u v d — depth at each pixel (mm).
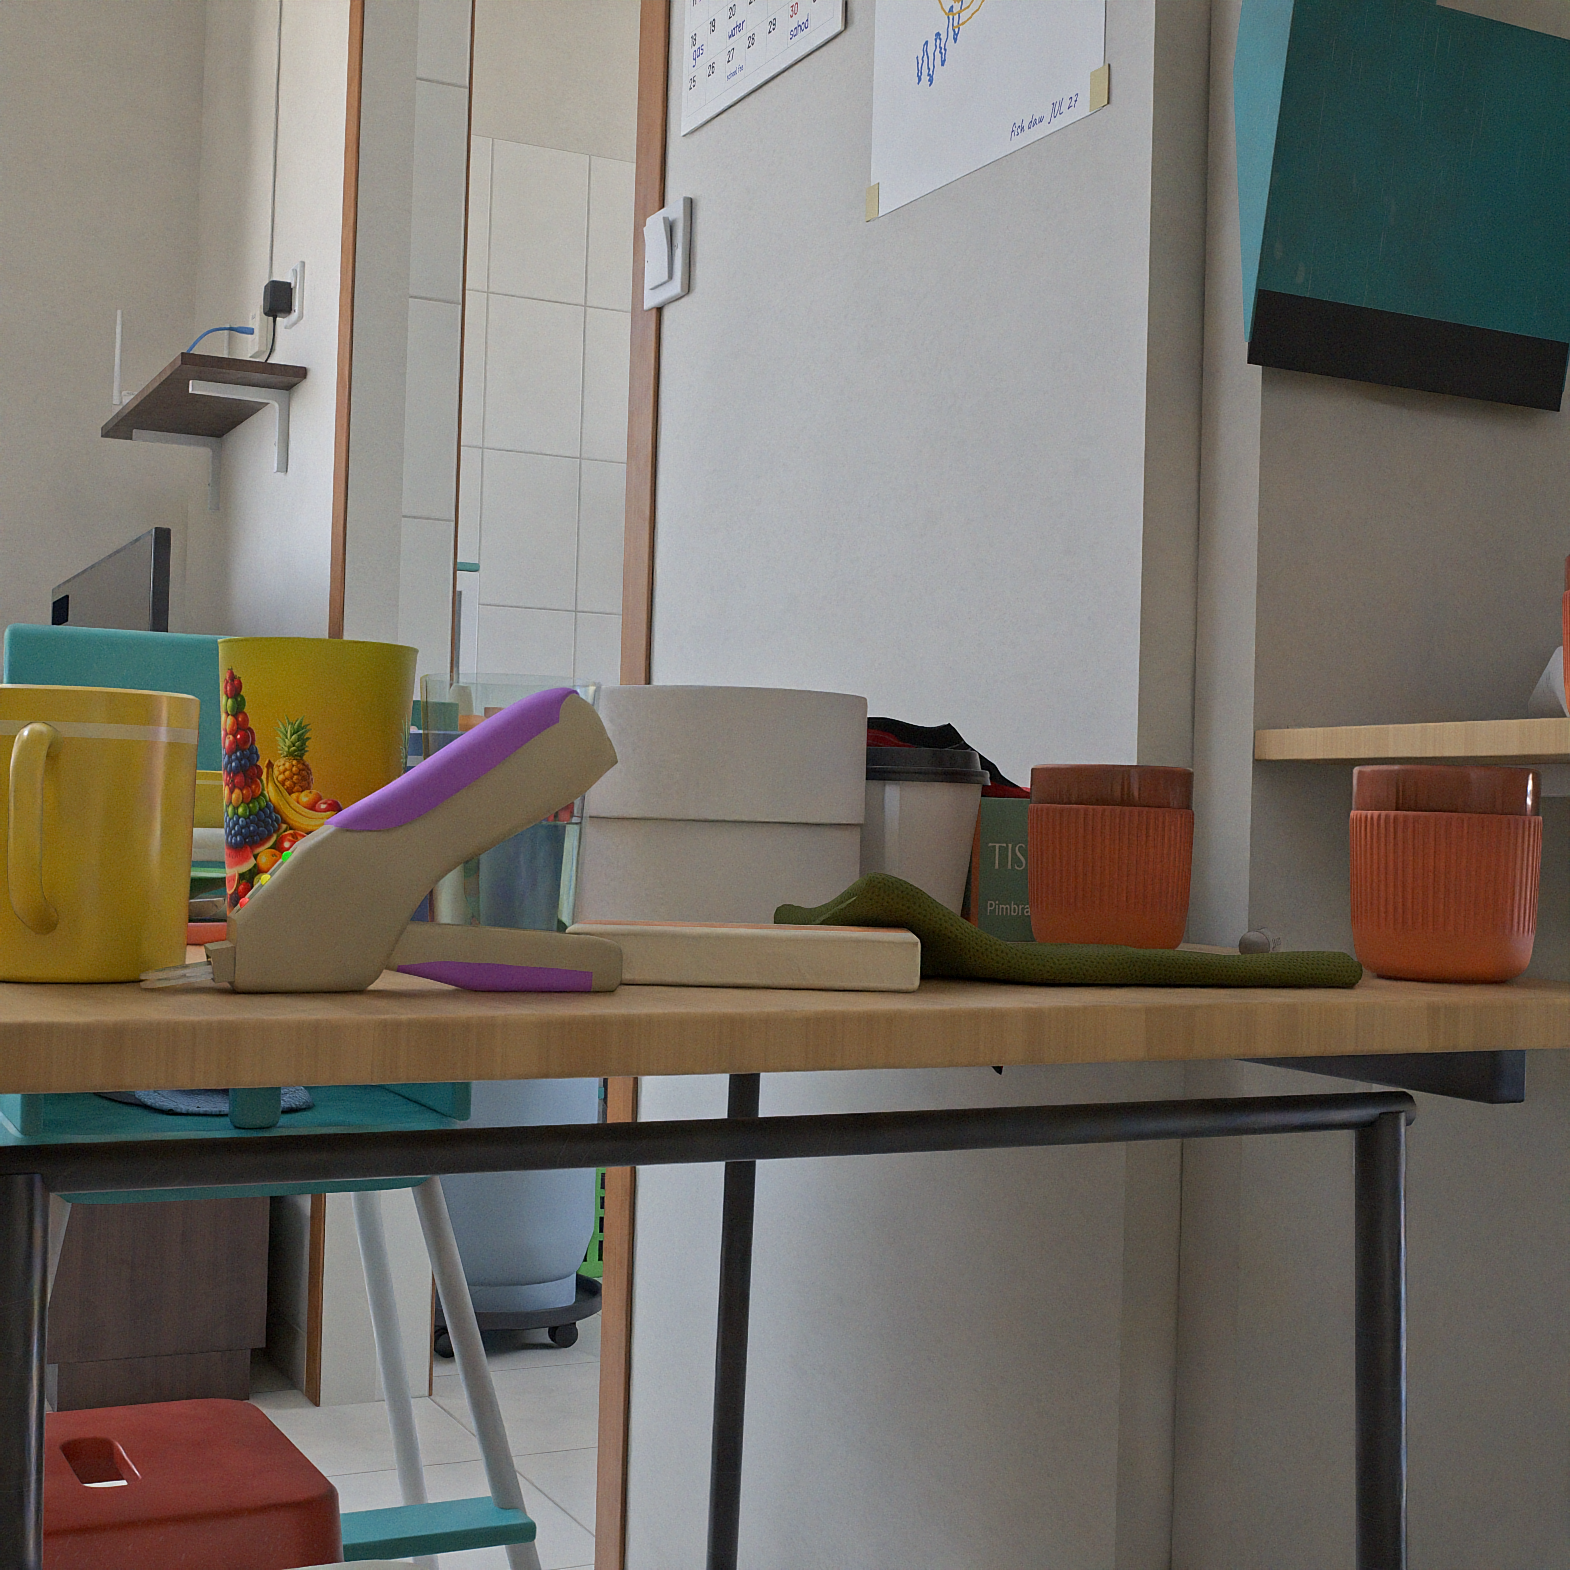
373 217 2902
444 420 2947
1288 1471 1252
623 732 946
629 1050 653
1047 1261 1339
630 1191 1927
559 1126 758
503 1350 3205
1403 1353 915
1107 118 1320
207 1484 1103
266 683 843
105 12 3806
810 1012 681
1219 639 1270
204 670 1818
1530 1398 1338
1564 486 1351
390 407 2913
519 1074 637
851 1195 1569
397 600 2918
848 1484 1559
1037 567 1375
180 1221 2851
